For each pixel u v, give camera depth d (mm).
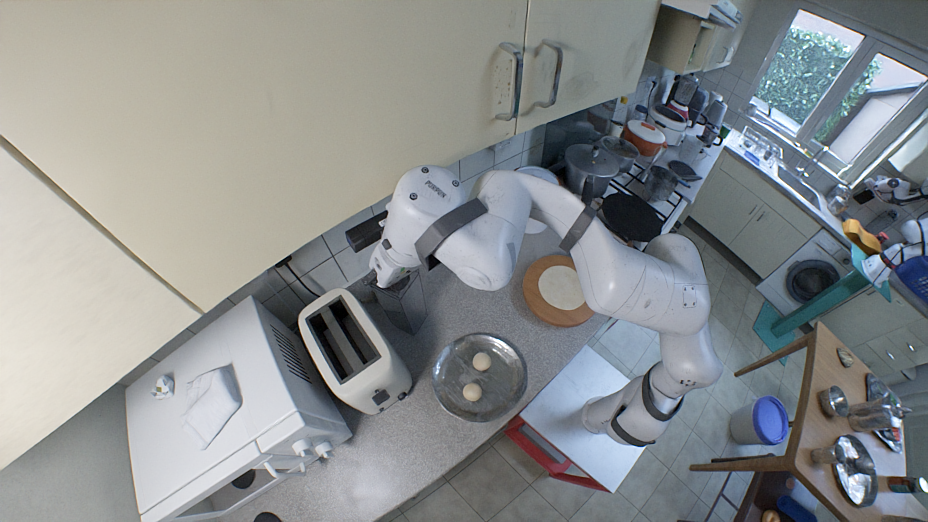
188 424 341
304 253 677
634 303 279
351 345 558
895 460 435
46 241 93
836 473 479
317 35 168
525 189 324
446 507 1145
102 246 128
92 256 124
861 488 426
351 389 504
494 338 752
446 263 309
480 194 314
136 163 125
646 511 1050
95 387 160
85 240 116
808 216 1245
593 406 760
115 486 260
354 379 516
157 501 262
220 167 180
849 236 1043
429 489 1201
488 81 318
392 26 202
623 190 1183
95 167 103
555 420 787
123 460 308
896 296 839
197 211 184
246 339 478
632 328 1725
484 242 282
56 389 126
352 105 234
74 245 110
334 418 558
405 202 270
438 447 602
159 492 272
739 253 1875
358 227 432
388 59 224
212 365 437
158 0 81
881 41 657
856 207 1156
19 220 75
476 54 279
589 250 314
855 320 1116
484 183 322
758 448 1130
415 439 611
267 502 474
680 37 761
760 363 1238
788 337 1553
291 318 775
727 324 1691
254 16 127
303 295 759
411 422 636
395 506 510
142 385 384
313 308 605
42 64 55
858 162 1080
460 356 739
